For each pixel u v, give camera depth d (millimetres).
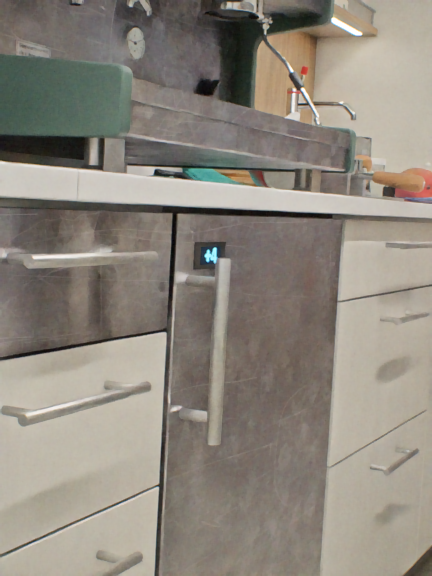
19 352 866
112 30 1410
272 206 1276
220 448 1245
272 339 1362
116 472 1028
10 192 807
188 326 1141
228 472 1272
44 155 1710
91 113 1049
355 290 1656
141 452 1070
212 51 1682
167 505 1133
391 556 1997
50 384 911
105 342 990
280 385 1401
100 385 986
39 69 1079
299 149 1485
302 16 1686
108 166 1100
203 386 1188
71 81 1060
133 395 965
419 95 2774
